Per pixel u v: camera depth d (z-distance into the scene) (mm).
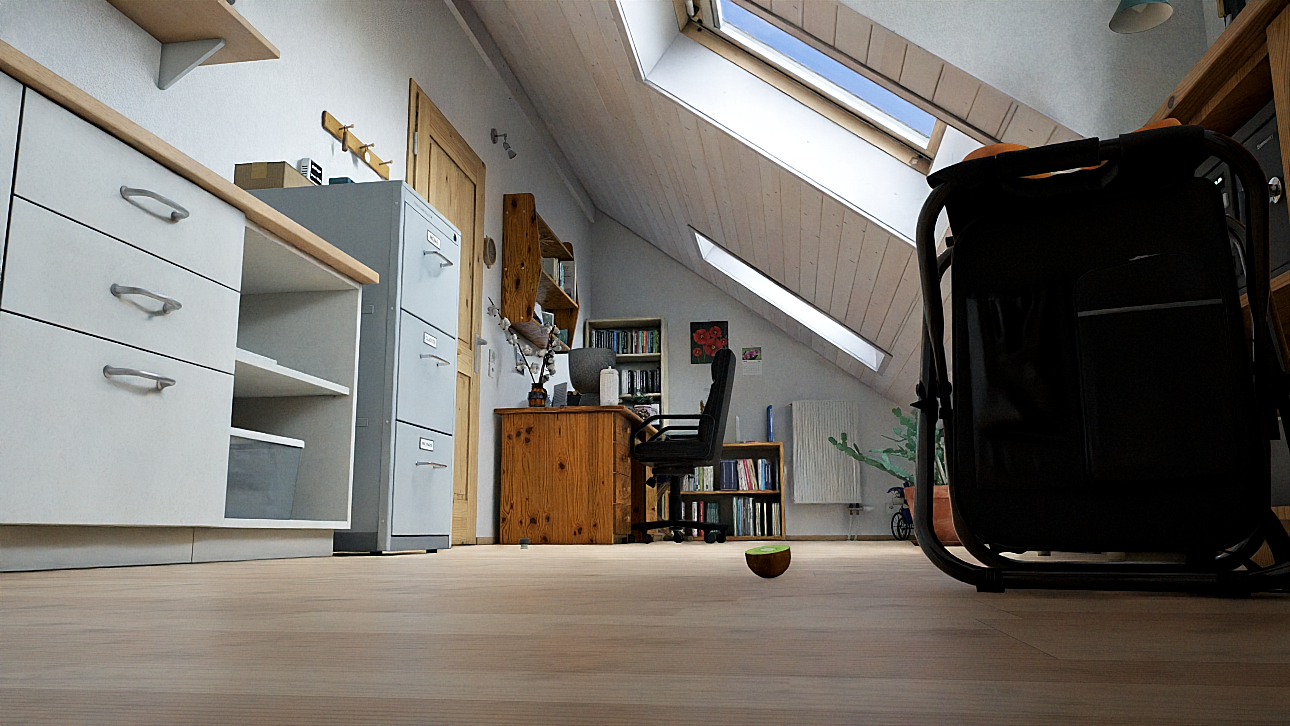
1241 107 1406
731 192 4934
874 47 2685
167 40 2493
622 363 7661
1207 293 837
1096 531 864
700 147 4579
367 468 2436
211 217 1782
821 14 2709
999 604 699
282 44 3118
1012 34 2477
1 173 1308
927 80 2661
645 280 7771
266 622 575
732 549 3224
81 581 1105
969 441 925
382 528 2400
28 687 331
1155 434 836
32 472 1346
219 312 1798
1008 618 584
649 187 6028
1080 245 905
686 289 7701
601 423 5042
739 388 7494
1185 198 874
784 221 4792
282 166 2703
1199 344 834
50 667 381
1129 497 855
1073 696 305
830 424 7241
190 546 1791
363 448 2447
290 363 2423
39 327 1366
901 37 2531
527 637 486
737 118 4092
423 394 2653
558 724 263
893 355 5883
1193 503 833
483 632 511
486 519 5025
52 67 2133
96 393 1474
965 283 949
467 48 4949
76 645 457
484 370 5066
